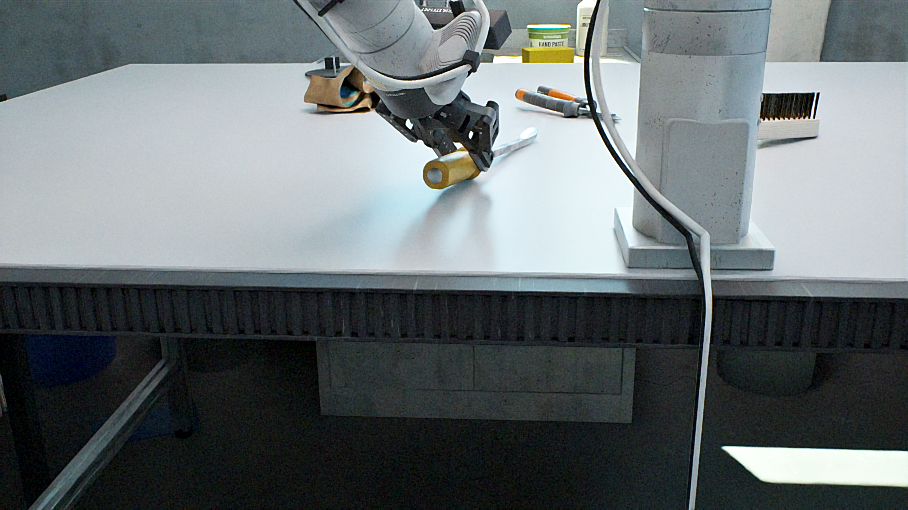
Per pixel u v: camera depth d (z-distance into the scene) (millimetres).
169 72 1823
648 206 695
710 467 2068
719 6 625
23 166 1035
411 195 894
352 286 663
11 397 1810
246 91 1565
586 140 1136
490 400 2272
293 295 667
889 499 1941
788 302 638
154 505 1953
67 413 2347
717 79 641
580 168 994
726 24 629
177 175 985
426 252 726
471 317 665
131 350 2713
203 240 763
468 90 1545
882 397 2377
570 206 849
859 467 2061
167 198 894
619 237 735
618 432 2222
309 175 978
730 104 648
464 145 895
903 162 1002
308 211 843
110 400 2412
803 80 1611
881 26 2412
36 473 1867
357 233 776
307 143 1139
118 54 2586
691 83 646
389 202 870
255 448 2171
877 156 1032
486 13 778
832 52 2442
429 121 880
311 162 1037
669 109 660
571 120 1268
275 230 788
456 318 664
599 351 2206
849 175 949
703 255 639
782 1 2331
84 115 1354
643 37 677
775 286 653
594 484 2009
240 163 1037
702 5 627
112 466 2103
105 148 1125
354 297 667
